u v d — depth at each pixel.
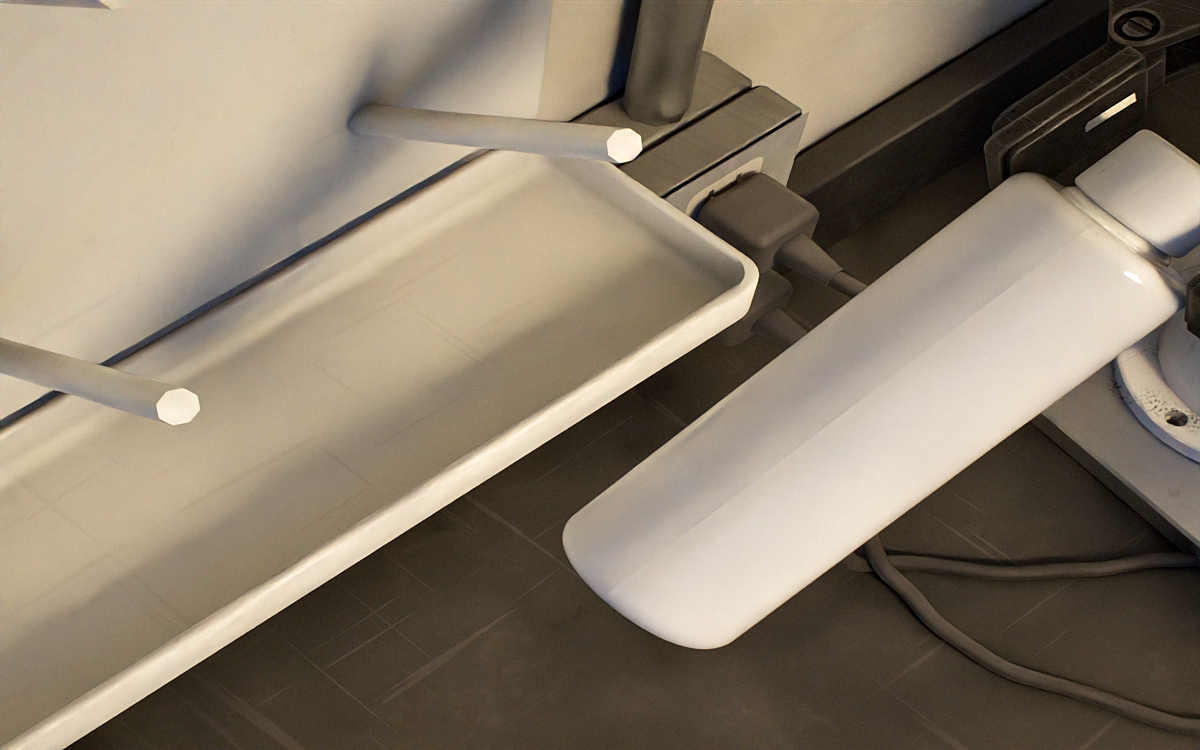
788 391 0.587
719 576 0.593
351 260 0.770
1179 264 1.118
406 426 0.747
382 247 0.777
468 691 0.997
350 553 0.710
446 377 0.758
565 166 0.795
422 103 0.728
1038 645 1.026
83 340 0.706
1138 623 1.034
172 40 0.614
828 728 0.999
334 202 0.741
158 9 0.599
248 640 1.003
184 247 0.702
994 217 0.575
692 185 0.871
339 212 0.748
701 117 0.887
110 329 0.712
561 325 0.771
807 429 0.582
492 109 0.761
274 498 0.731
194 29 0.616
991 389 0.575
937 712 1.006
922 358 0.574
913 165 1.113
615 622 1.018
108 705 0.679
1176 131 1.180
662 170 0.870
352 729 0.985
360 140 0.720
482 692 0.997
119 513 0.725
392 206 0.767
